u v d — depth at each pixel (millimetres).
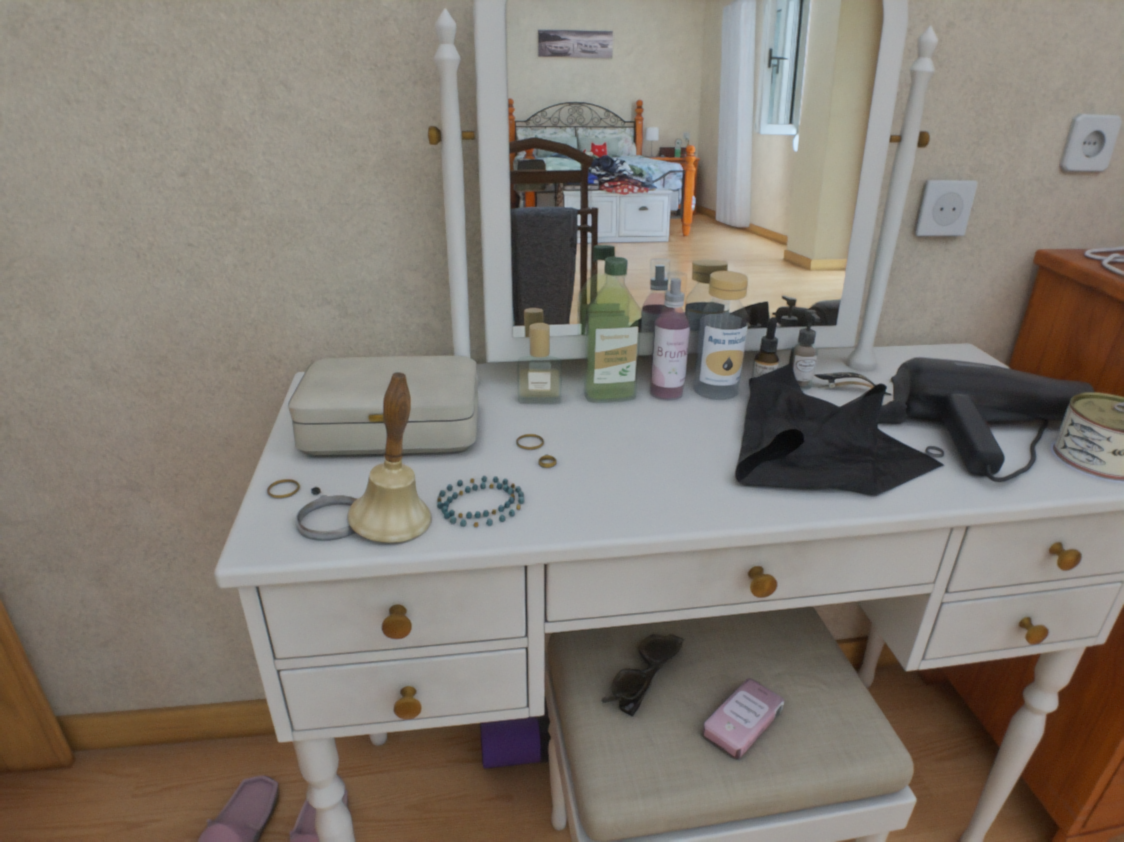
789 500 800
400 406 678
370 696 800
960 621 895
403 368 901
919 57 922
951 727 1452
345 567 695
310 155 953
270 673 766
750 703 912
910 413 955
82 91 876
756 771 854
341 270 1029
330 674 776
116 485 1128
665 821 820
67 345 1016
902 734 1437
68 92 874
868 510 786
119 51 863
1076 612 925
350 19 887
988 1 990
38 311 988
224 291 1017
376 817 1264
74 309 995
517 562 724
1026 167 1114
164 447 1111
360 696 797
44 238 946
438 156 979
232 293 1020
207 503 1167
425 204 1005
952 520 790
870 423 899
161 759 1349
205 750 1370
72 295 986
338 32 892
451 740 1409
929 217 1114
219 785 1307
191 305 1019
